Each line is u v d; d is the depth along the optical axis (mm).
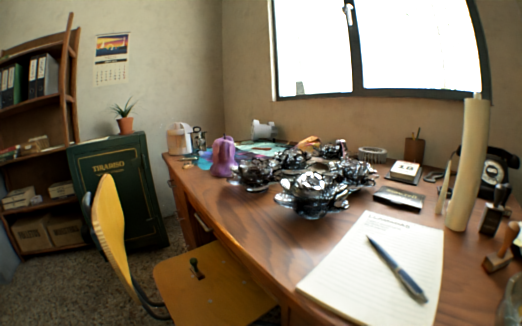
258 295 442
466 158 189
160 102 1495
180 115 1628
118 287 764
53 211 952
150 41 1311
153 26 1286
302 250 243
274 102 1243
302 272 202
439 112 491
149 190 1109
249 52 1369
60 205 1003
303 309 154
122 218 433
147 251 1153
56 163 966
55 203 799
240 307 401
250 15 1268
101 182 321
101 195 275
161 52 1398
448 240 189
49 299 416
